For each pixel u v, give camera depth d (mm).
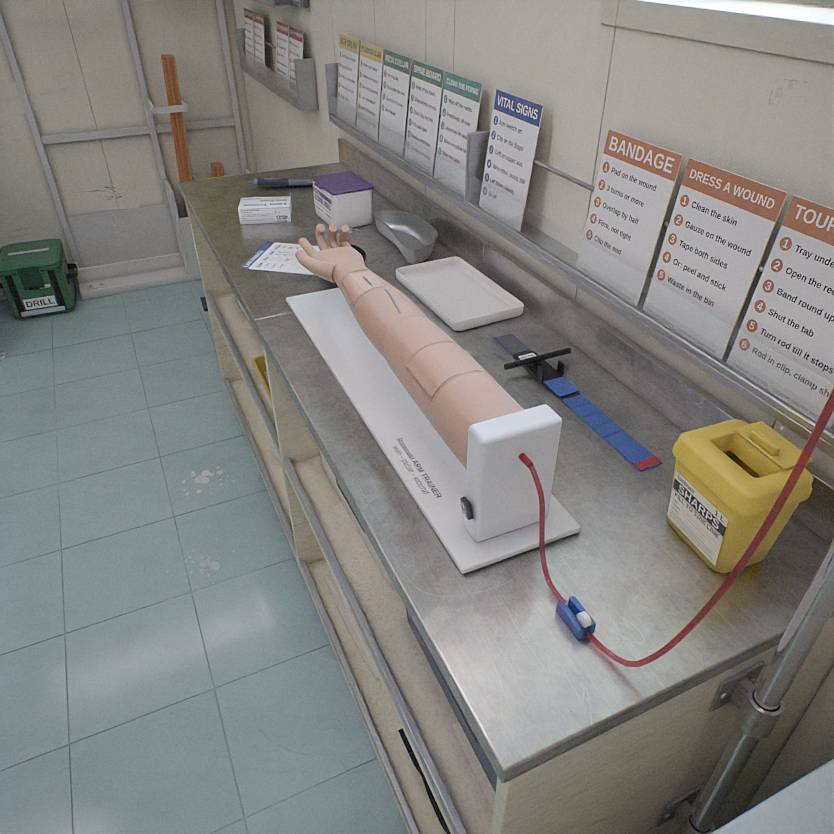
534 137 1104
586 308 1139
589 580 750
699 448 730
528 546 775
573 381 1077
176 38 2855
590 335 1117
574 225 1112
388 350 917
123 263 3122
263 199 1671
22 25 2617
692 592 736
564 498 857
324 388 1059
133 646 1577
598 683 648
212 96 3030
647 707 644
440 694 1016
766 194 746
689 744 777
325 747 1384
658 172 880
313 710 1449
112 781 1328
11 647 1574
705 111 821
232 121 3097
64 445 2184
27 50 2664
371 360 1102
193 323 2854
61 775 1338
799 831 432
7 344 2708
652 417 998
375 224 1639
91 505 1959
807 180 724
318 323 1204
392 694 997
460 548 770
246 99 3096
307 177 1943
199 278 3206
